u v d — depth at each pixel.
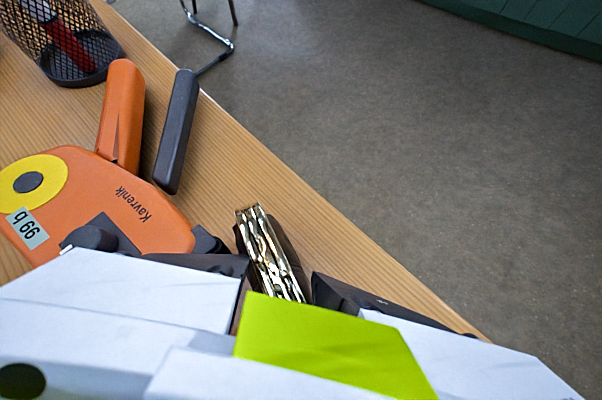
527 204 1.151
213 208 0.230
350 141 1.368
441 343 0.069
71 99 0.302
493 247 1.087
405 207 1.187
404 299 0.186
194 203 0.234
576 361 0.929
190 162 0.254
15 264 0.224
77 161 0.210
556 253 1.064
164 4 2.026
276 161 0.245
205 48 1.790
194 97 0.262
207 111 0.281
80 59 0.301
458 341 0.072
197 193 0.238
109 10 0.368
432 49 1.587
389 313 0.084
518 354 0.074
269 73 1.641
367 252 0.202
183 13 1.966
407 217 1.166
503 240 1.096
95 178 0.202
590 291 1.007
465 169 1.242
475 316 0.992
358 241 0.206
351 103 1.478
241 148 0.256
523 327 0.971
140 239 0.177
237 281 0.072
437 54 1.566
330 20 1.794
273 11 1.892
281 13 1.875
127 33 0.346
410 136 1.347
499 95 1.401
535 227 1.109
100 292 0.059
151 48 0.331
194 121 0.276
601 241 1.074
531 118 1.326
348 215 1.192
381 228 1.154
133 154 0.234
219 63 1.718
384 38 1.669
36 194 0.199
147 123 0.280
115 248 0.173
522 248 1.079
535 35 1.510
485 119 1.348
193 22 1.908
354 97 1.494
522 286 1.024
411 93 1.466
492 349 0.073
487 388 0.060
